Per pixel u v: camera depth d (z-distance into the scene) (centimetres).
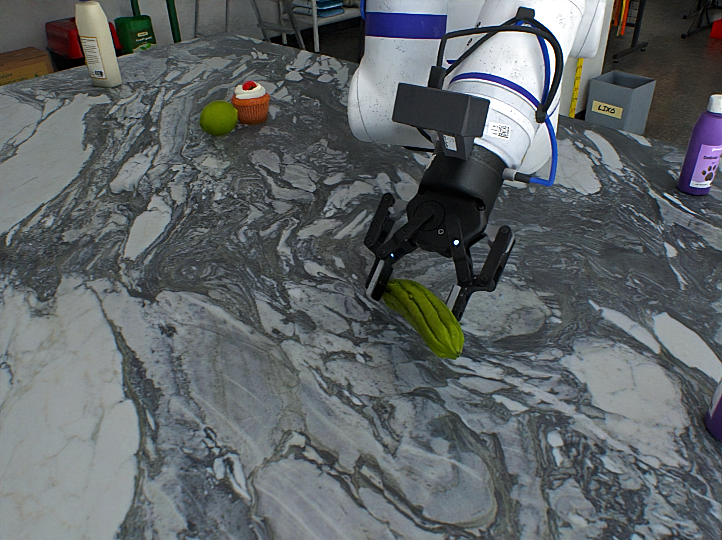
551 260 73.3
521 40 55.4
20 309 68.6
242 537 44.3
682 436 50.4
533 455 49.5
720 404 48.6
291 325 64.7
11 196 93.3
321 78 138.2
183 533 44.7
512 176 56.3
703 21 492.7
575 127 108.7
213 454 50.7
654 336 61.1
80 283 72.6
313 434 52.2
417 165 97.1
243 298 68.9
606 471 47.9
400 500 46.5
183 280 72.4
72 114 124.5
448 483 47.6
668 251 74.0
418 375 57.8
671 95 338.9
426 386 56.5
